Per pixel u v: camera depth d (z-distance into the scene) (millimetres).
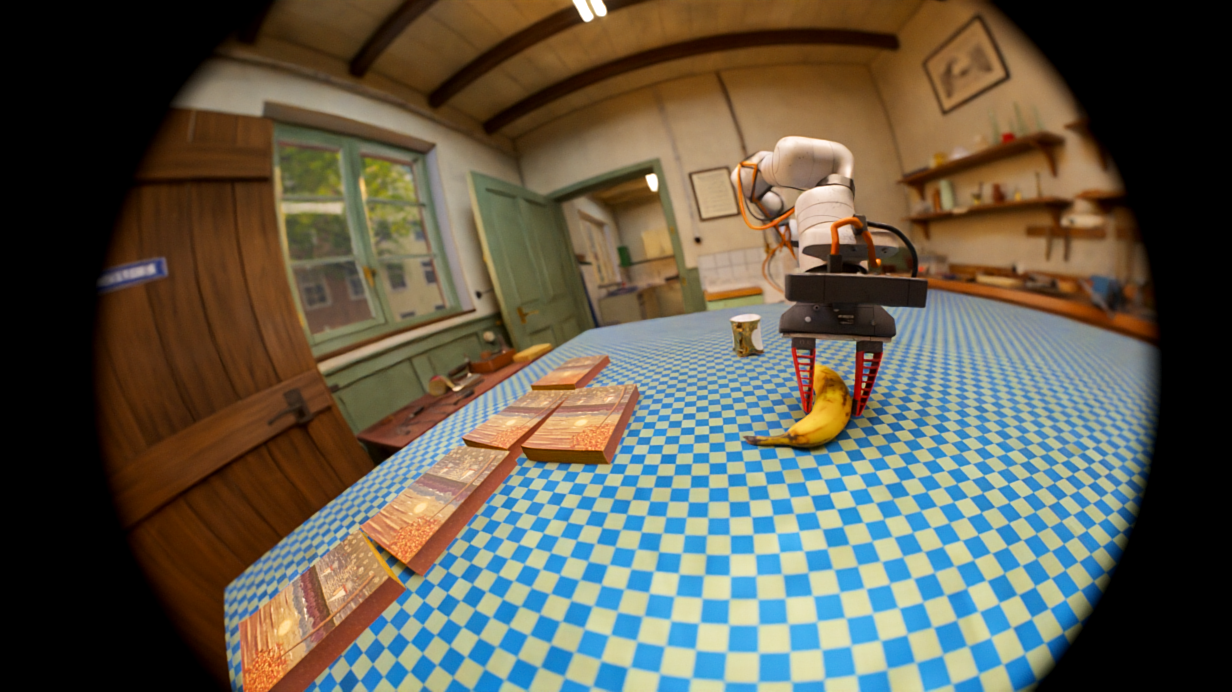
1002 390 143
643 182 3758
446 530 179
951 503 94
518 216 1662
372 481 282
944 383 206
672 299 5040
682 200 1892
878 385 258
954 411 162
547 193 2113
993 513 66
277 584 86
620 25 794
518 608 119
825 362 360
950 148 665
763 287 1539
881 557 93
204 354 205
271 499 322
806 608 87
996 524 60
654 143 1723
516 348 1613
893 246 142
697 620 100
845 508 137
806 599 92
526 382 609
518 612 116
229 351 276
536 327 1790
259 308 359
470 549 170
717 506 179
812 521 139
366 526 167
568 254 2370
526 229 1728
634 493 214
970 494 89
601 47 980
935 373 230
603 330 1090
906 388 230
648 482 224
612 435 284
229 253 244
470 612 114
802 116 1293
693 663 77
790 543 130
